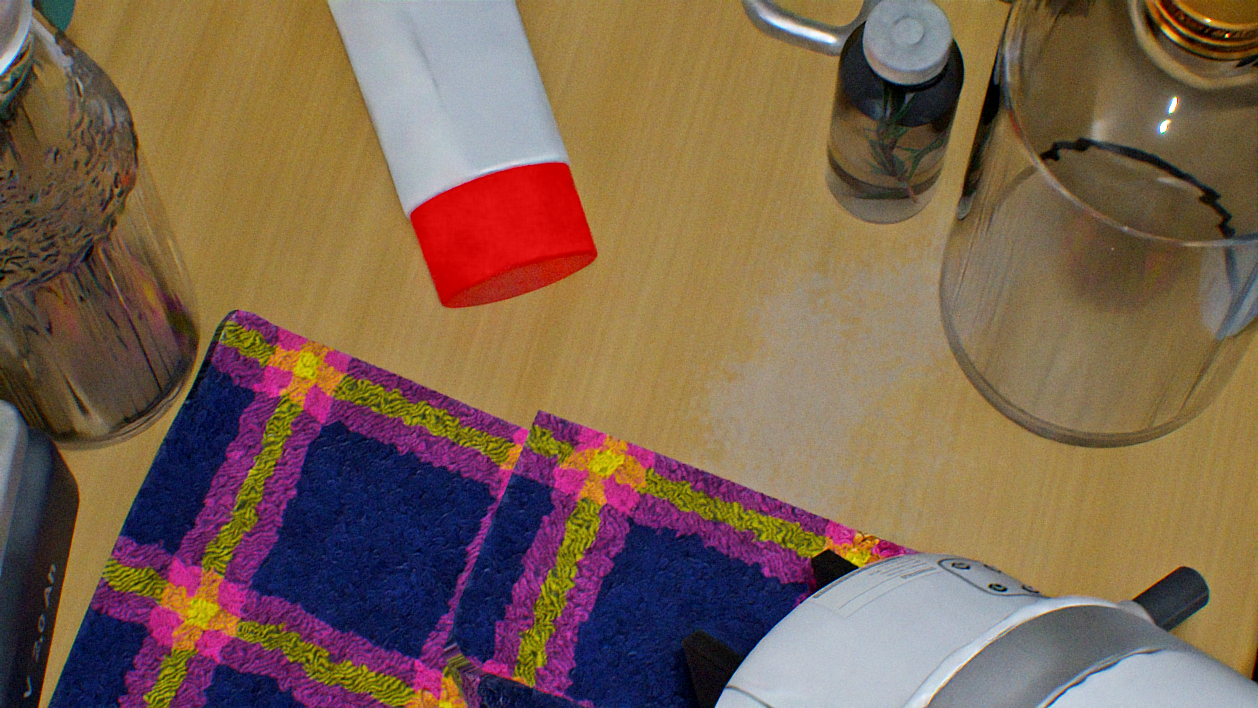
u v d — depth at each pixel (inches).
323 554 27.01
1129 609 21.06
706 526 26.93
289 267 28.22
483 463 27.33
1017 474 27.48
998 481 27.45
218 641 26.72
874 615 20.40
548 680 26.42
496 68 28.14
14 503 25.19
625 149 28.66
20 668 25.47
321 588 26.90
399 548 27.03
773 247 28.29
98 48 29.05
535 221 27.52
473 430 27.45
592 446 27.20
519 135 27.85
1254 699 18.21
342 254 28.26
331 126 28.75
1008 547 27.22
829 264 28.23
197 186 28.52
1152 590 21.25
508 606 26.68
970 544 27.23
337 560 26.99
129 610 26.79
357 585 26.91
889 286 28.15
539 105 28.13
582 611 26.64
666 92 28.88
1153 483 27.45
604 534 26.90
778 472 27.48
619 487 27.06
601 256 28.26
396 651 26.70
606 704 26.34
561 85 28.91
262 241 28.31
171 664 26.64
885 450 27.56
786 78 28.94
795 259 28.25
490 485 27.26
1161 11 21.55
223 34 29.11
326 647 26.71
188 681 26.59
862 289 28.14
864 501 27.38
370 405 27.52
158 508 27.09
